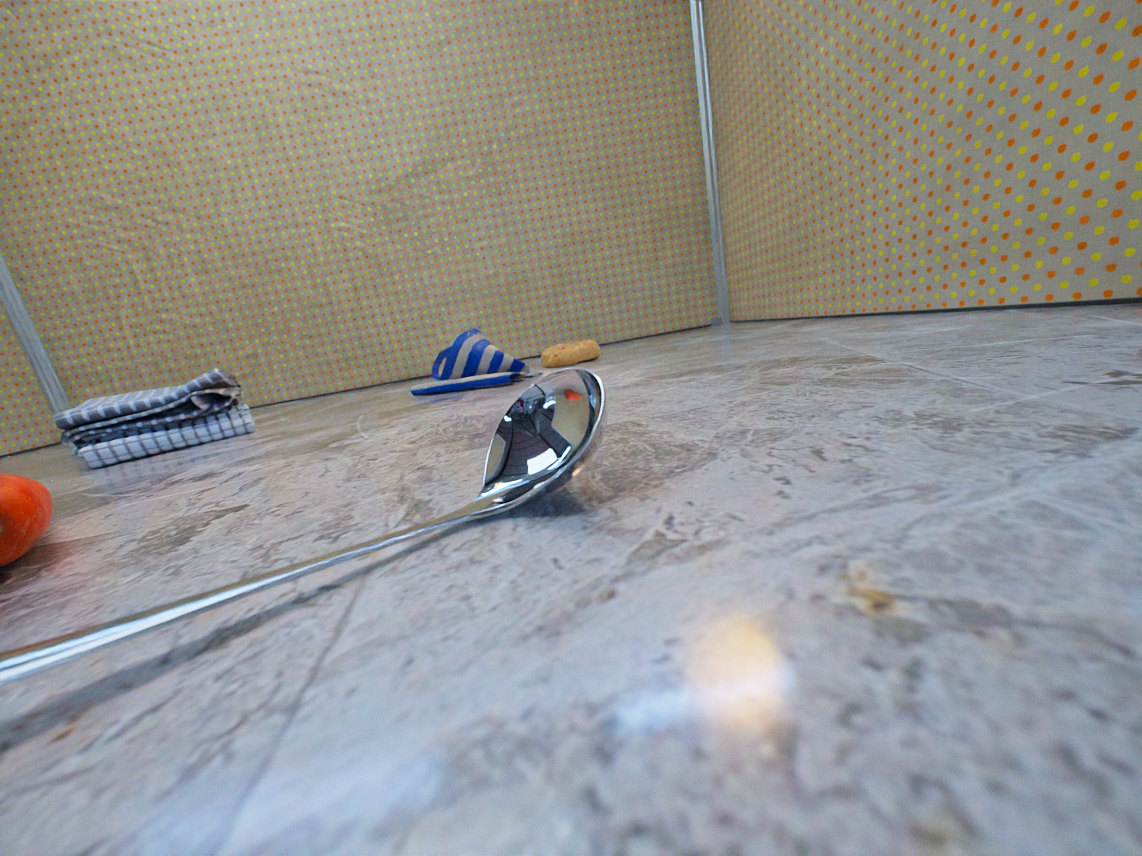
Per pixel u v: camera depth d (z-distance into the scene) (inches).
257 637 3.92
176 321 35.46
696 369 15.27
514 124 34.98
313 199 34.61
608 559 4.19
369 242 35.72
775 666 2.67
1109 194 13.16
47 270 33.73
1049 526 3.53
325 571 4.97
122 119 32.16
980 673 2.40
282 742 2.75
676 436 7.78
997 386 7.41
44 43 30.72
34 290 33.92
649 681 2.73
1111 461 4.36
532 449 6.97
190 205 33.80
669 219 37.85
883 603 3.03
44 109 31.53
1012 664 2.42
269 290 35.70
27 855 2.32
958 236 17.87
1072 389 6.62
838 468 5.30
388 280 36.50
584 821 2.02
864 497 4.51
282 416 25.11
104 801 2.56
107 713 3.29
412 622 3.75
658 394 11.96
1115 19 12.35
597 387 6.10
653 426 8.73
